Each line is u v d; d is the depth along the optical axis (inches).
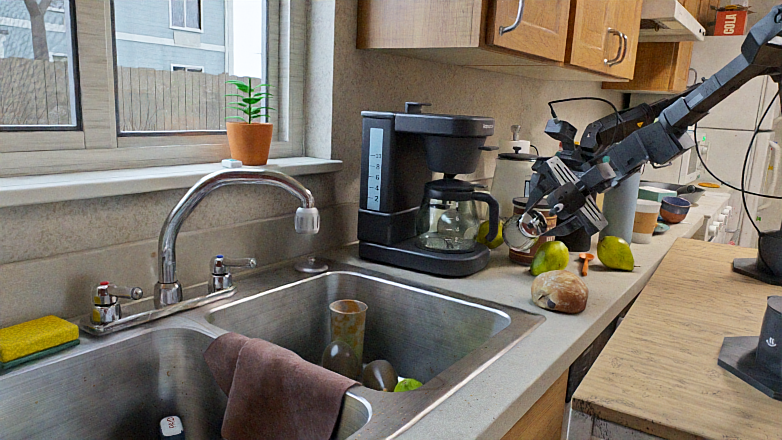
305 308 42.98
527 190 57.91
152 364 32.79
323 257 48.68
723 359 27.85
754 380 25.85
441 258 44.84
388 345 43.71
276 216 46.07
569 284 38.54
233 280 41.52
